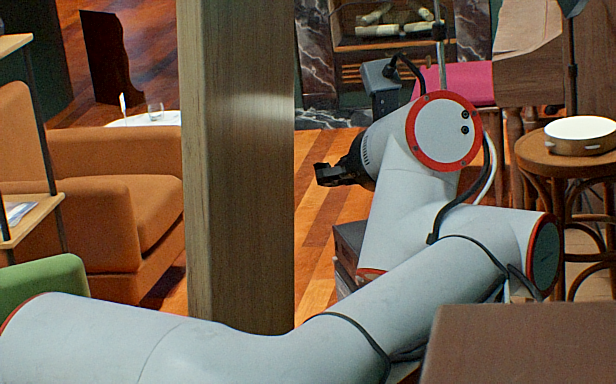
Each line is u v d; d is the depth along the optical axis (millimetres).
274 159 1517
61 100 7357
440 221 1127
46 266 3556
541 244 1095
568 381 305
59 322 869
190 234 1242
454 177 1179
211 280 1258
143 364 810
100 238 4227
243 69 1325
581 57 4278
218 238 1272
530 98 4368
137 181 4641
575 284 3333
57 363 845
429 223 1137
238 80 1307
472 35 6381
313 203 5423
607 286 3899
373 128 1265
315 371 823
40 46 7119
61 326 864
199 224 1236
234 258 1347
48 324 871
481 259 1031
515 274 1045
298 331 866
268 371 805
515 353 322
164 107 7213
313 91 6672
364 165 1282
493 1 6346
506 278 1035
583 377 306
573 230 4346
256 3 1363
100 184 4176
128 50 8757
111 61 7252
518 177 4495
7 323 888
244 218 1381
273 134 1500
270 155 1492
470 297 997
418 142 1157
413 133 1157
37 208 3937
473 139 1173
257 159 1424
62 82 7375
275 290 1581
